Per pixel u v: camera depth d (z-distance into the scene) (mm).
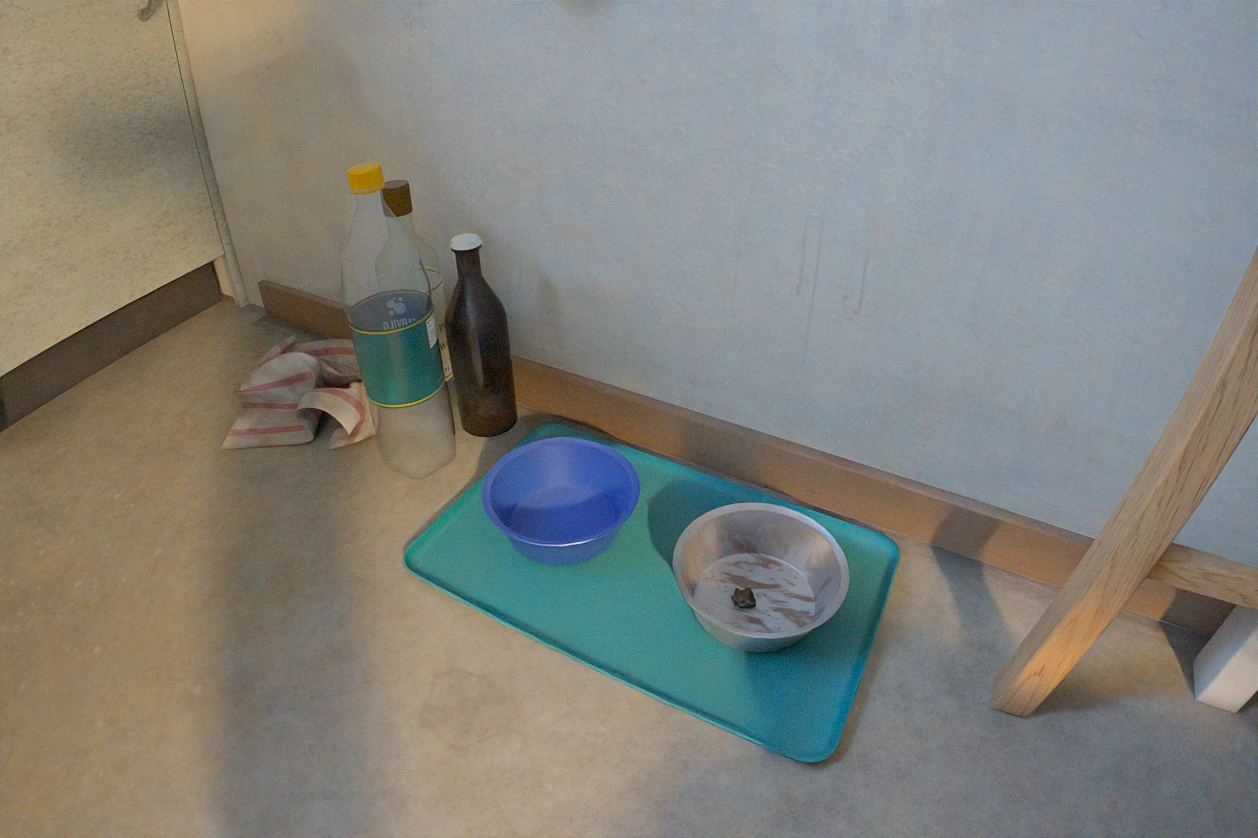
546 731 496
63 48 692
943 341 546
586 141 625
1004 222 470
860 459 651
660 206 622
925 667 526
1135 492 361
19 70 650
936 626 559
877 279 551
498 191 709
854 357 600
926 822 418
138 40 782
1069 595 415
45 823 392
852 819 427
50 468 749
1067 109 404
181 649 544
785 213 564
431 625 578
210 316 1077
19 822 387
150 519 679
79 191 784
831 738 475
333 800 443
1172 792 399
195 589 602
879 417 617
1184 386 446
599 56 571
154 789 433
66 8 673
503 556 640
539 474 702
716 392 701
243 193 959
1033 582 589
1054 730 463
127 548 642
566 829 432
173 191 917
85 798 416
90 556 629
